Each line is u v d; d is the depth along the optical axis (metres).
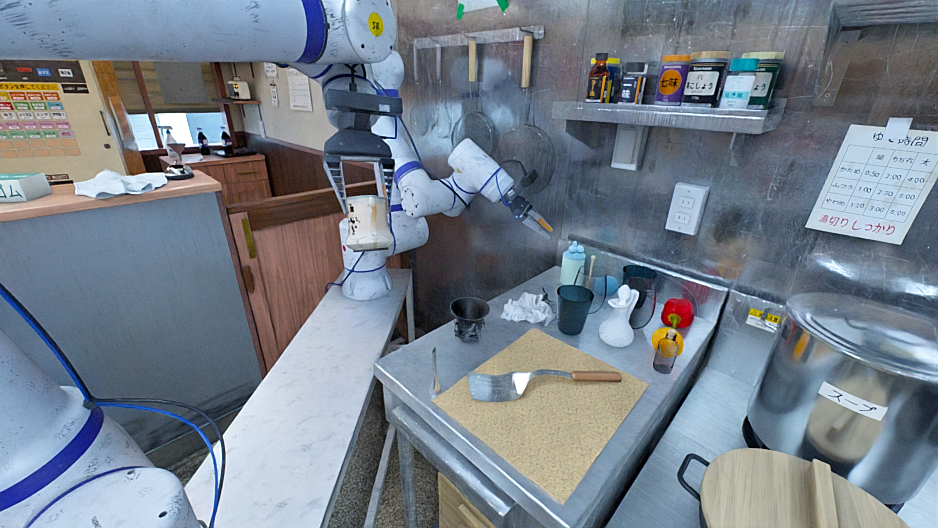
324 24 0.493
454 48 1.421
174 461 1.476
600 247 1.226
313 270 1.678
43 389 0.467
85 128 2.212
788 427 0.720
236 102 2.755
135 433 1.355
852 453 0.648
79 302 1.144
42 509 0.457
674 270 1.084
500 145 1.396
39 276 1.067
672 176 1.019
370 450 1.552
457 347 0.895
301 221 1.574
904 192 0.736
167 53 0.387
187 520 0.467
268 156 3.074
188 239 1.297
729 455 0.682
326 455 0.834
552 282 1.208
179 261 1.297
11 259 1.020
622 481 0.716
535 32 1.175
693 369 0.976
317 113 2.302
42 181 1.099
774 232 0.898
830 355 0.643
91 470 0.495
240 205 1.391
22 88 2.047
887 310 0.661
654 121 0.831
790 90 0.811
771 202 0.886
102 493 0.460
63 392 0.501
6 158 2.118
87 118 2.200
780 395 0.734
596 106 0.910
